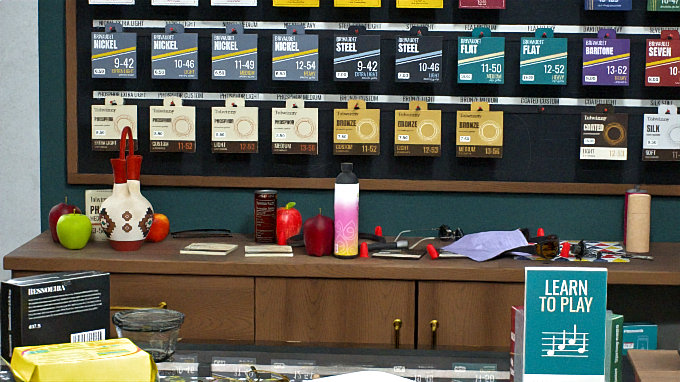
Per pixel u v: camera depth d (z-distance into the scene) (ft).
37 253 12.060
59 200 13.205
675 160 12.357
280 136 12.565
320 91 12.876
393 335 11.815
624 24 12.644
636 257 12.014
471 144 12.490
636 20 12.634
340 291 11.802
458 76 12.449
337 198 11.919
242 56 12.530
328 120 12.900
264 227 12.559
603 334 6.652
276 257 12.002
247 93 12.901
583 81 12.348
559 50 12.324
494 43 12.395
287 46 12.479
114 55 12.624
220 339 11.909
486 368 8.306
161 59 12.599
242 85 12.914
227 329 11.896
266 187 12.977
